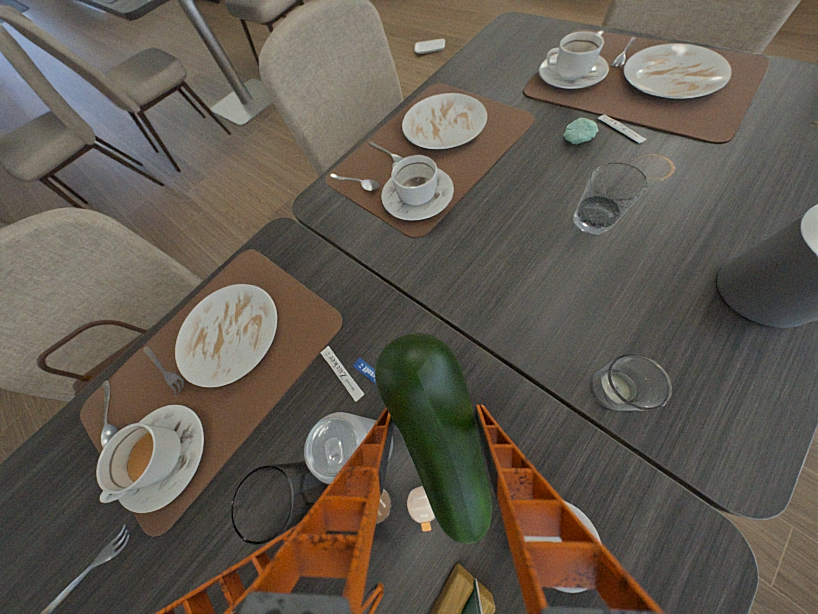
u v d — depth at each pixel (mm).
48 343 698
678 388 391
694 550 324
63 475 472
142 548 410
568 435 388
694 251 466
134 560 405
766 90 581
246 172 1926
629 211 515
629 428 381
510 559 345
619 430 382
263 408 463
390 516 381
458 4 2423
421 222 571
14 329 654
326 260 572
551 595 327
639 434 377
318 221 619
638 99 619
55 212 639
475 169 607
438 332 476
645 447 370
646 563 326
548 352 436
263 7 1885
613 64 673
